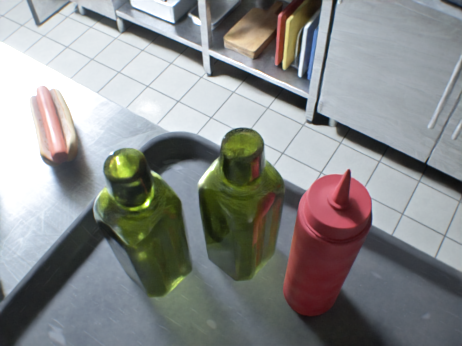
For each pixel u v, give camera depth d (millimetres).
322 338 442
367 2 1656
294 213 516
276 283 474
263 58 2378
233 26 2518
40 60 2714
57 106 599
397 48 1725
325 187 332
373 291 466
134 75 2618
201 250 496
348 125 2187
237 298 467
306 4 2140
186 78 2593
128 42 2769
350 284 471
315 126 2390
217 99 2504
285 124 2401
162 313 460
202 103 2491
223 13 2479
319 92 2237
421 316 450
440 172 2222
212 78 2588
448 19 1499
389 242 477
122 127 607
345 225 315
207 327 452
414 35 1642
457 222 2074
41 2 2795
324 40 1944
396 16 1629
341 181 306
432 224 2074
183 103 2496
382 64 1820
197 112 2459
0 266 505
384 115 2010
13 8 3004
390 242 476
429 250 2006
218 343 443
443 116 1826
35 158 584
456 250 2001
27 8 2996
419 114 1892
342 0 1711
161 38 2779
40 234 526
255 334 447
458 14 1483
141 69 2642
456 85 1687
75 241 495
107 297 470
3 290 490
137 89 2559
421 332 441
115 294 471
